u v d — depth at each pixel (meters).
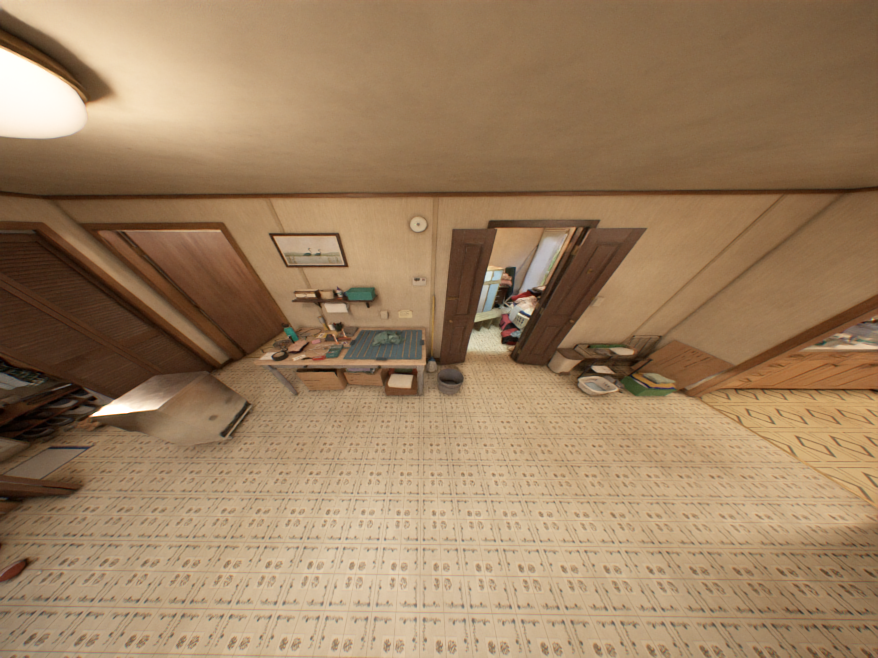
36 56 0.266
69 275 1.416
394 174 0.873
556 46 0.275
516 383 2.171
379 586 0.929
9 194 1.184
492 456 1.466
